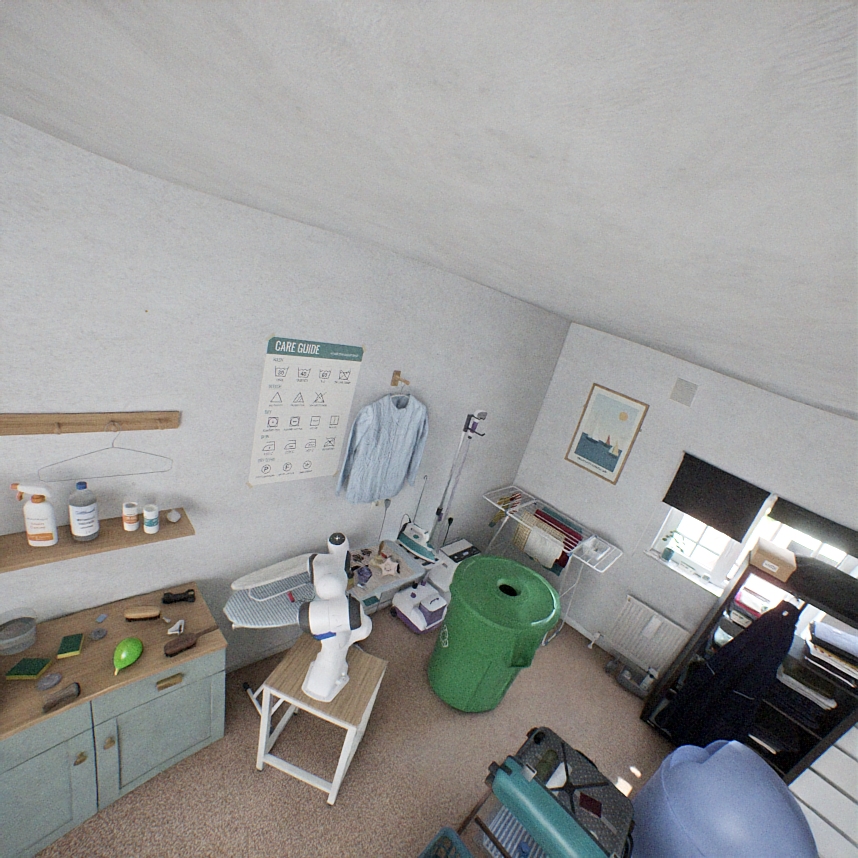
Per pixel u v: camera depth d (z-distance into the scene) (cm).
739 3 14.3
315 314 169.5
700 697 227.3
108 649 133.3
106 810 149.5
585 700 272.9
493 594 232.4
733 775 133.7
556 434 352.6
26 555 112.8
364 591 201.9
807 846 123.2
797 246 31.5
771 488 244.0
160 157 76.9
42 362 107.2
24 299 99.4
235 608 165.2
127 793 155.0
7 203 91.2
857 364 68.4
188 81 35.9
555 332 322.1
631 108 21.6
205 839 149.0
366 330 192.6
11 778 113.6
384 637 284.9
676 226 37.6
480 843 172.8
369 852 159.1
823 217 26.0
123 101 47.9
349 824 166.5
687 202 31.2
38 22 35.3
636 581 311.3
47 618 136.7
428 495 291.4
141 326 122.6
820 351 68.4
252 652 228.2
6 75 55.6
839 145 19.5
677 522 295.7
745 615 228.8
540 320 298.5
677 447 285.6
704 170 25.4
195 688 151.7
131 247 111.1
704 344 131.6
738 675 214.4
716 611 234.2
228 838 151.0
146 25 28.8
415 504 284.6
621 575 319.7
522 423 346.6
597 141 26.7
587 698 275.1
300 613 123.1
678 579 288.7
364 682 168.3
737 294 53.3
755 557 219.2
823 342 61.0
